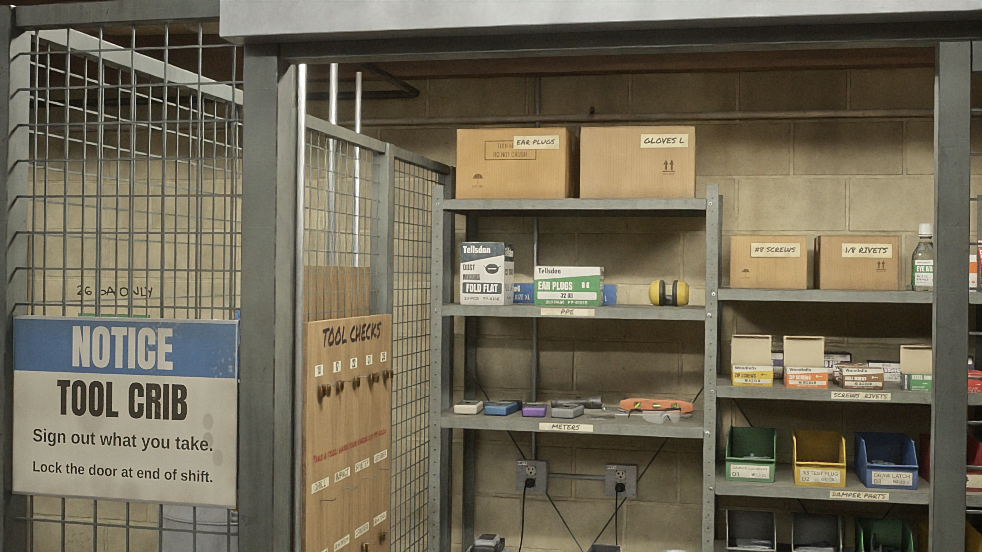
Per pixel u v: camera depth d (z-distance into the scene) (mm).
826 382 3270
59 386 1578
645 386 3823
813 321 3704
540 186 3496
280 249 1505
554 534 3890
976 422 1278
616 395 3846
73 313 4294
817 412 3701
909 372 3291
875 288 3310
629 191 3435
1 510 1580
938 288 1273
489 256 3492
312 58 1486
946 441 1271
